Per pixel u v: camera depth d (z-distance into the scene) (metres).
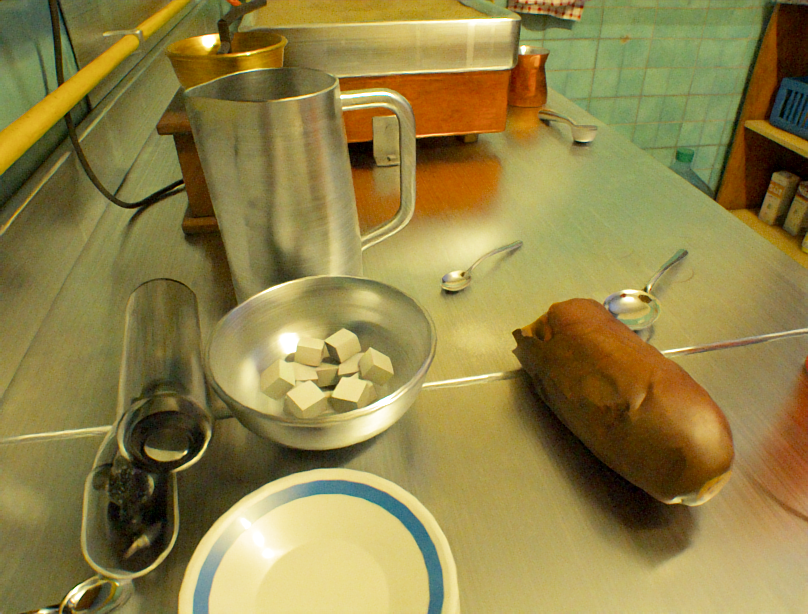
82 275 0.464
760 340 0.390
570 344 0.313
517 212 0.554
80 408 0.339
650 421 0.259
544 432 0.322
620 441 0.267
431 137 0.683
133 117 0.684
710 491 0.248
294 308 0.360
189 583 0.210
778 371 0.360
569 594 0.244
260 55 0.465
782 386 0.348
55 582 0.248
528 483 0.293
